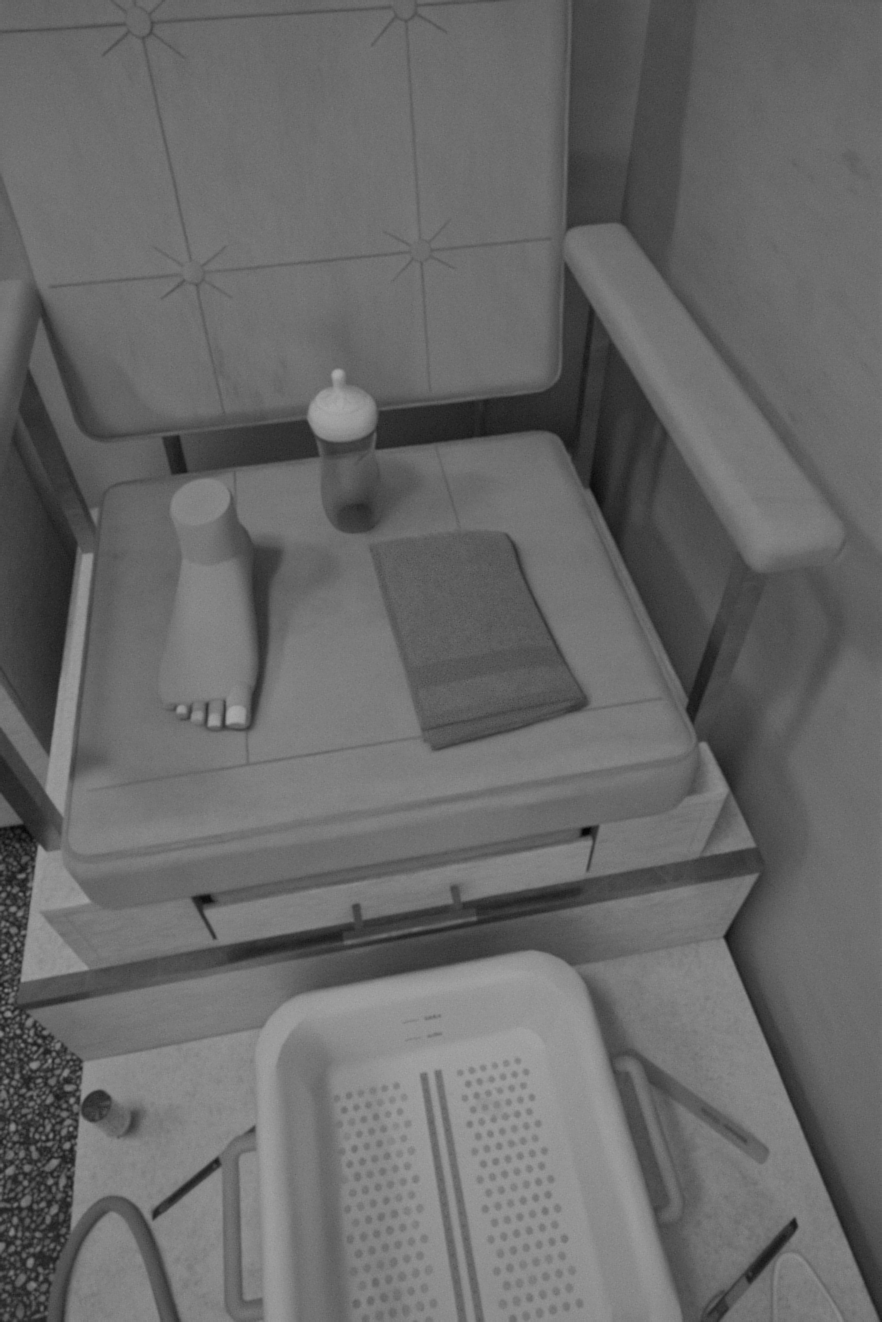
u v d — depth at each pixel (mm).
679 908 1011
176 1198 928
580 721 774
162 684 775
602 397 1383
